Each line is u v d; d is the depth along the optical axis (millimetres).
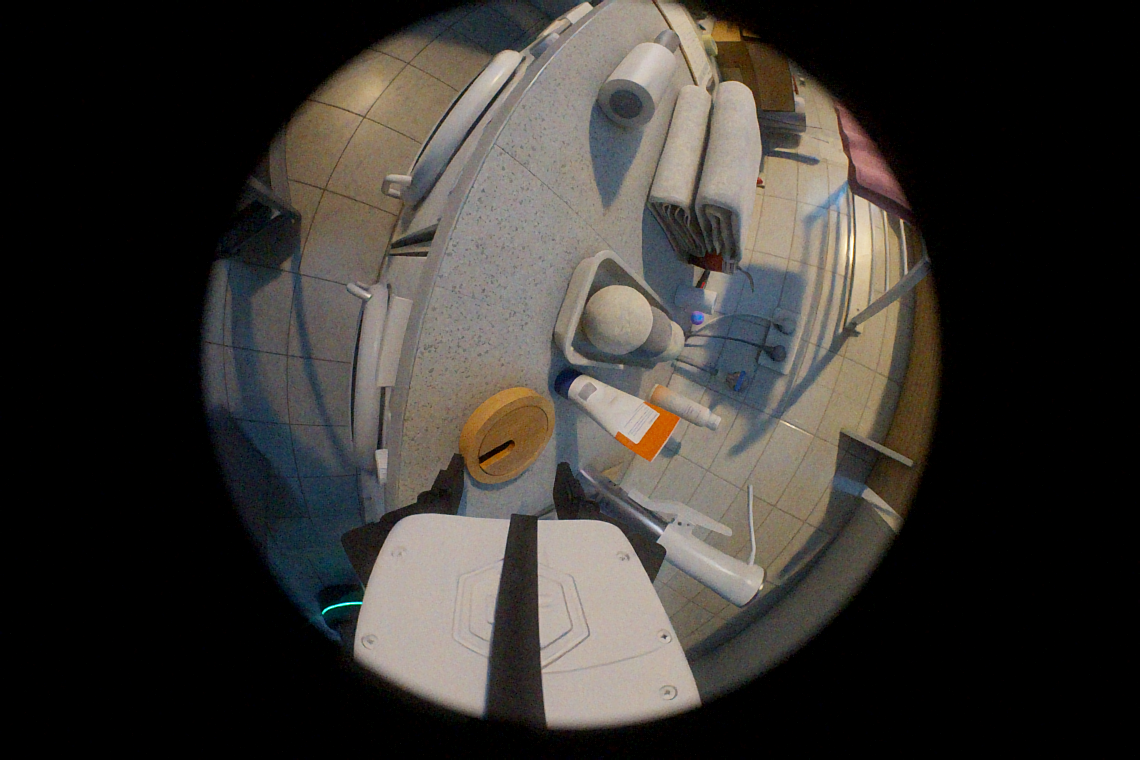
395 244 624
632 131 186
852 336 336
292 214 339
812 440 377
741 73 245
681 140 205
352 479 816
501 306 166
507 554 64
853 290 325
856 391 320
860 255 303
